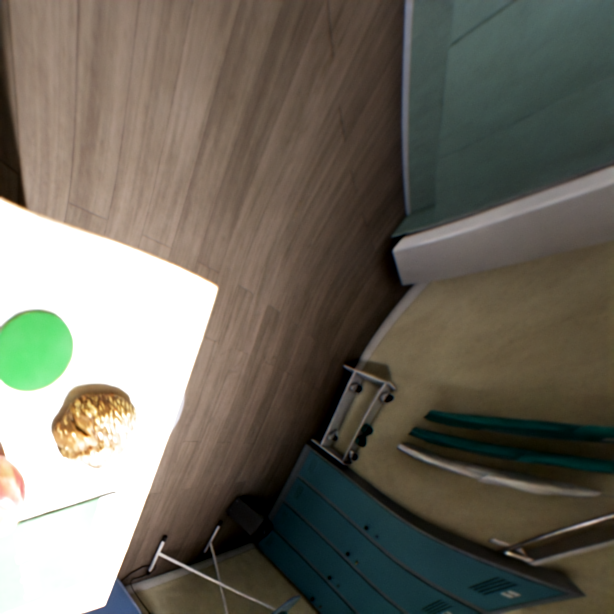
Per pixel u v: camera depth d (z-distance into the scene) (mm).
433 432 1785
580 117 1062
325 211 1166
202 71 724
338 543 2383
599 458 1601
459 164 1168
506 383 1730
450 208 1328
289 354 1708
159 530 2136
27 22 567
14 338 299
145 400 449
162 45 668
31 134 620
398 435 2117
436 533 1829
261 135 869
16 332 296
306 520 2680
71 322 324
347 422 2500
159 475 1783
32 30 572
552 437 1494
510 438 1733
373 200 1275
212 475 2065
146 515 1954
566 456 1407
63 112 629
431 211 1408
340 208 1199
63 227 243
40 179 664
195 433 1719
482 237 1396
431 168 1261
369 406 2278
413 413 2016
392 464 2188
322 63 869
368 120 1044
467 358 1812
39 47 582
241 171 892
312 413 2346
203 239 982
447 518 1941
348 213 1240
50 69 598
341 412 2399
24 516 469
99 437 396
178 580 2570
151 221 859
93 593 706
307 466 2590
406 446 1805
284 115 877
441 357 1882
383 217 1377
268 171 939
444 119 1050
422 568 1801
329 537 2463
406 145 1189
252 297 1287
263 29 757
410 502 2105
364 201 1250
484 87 988
